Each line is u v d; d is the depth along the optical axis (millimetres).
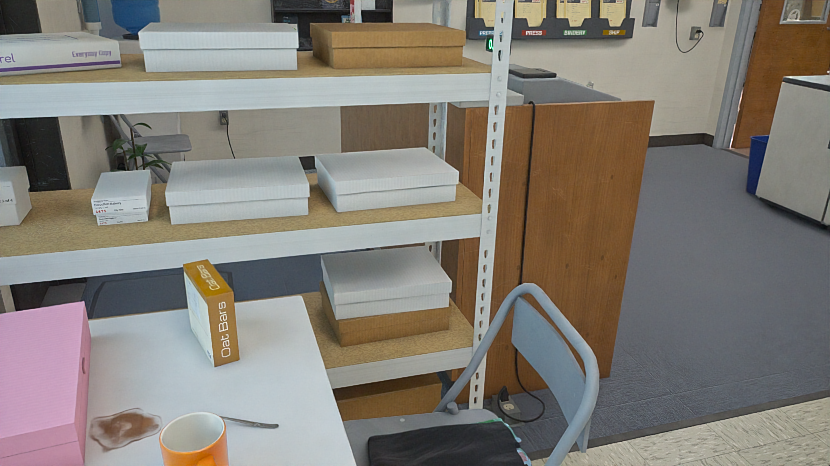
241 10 4209
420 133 2230
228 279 3039
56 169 2772
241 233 1341
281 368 1101
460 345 1628
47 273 1251
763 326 2753
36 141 2709
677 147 5604
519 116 1872
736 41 5254
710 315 2832
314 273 3132
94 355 1125
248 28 1345
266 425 960
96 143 3651
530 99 1958
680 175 4817
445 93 1358
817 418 2183
